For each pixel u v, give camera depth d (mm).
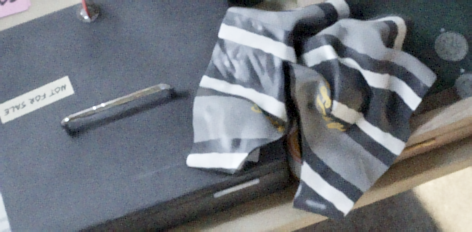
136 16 1085
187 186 1011
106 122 1044
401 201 1851
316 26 1061
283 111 1031
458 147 1110
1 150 1045
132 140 1034
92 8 1092
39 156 1038
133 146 1032
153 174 1019
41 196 1022
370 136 1041
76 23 1090
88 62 1071
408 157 1105
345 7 1061
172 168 1019
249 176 1023
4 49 1087
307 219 1107
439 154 1109
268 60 1035
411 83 1013
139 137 1035
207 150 999
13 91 1068
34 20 1096
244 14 1044
